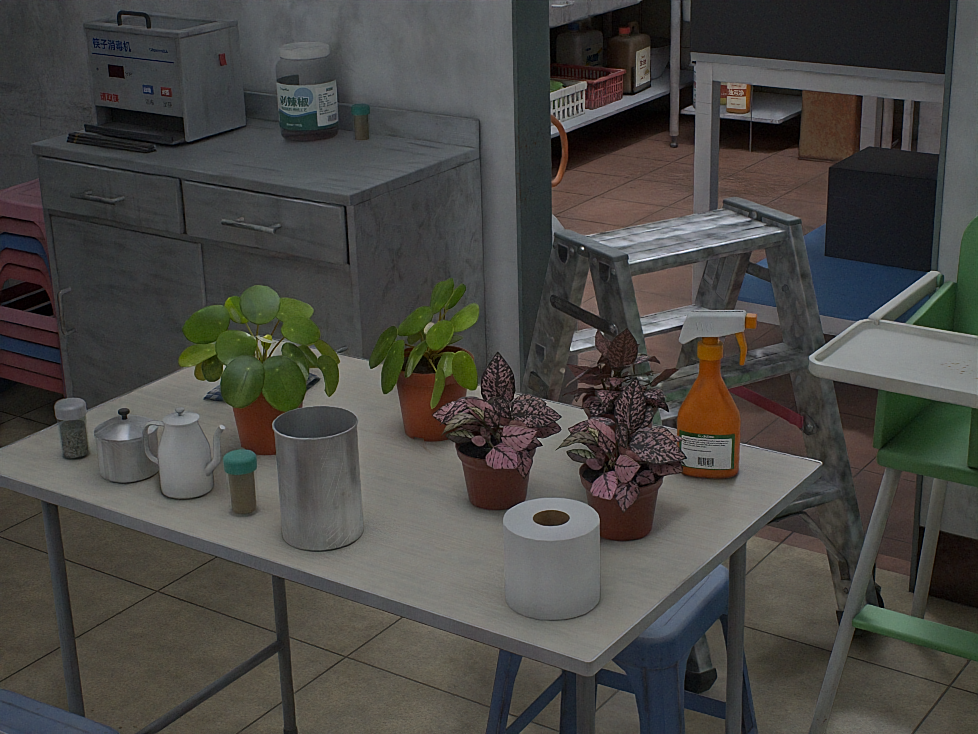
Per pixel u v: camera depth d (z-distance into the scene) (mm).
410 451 2298
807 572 3452
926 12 3848
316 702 3040
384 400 2476
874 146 5208
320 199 3323
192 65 3671
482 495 2110
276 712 3013
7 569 3564
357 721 2978
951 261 3099
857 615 2747
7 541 3689
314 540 2019
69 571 3547
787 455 2252
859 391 4372
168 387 2550
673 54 6803
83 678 3142
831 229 4655
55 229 3832
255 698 3059
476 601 1897
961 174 3036
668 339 4781
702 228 3151
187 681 3121
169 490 2169
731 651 2265
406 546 2030
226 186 3611
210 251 3588
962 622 3247
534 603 1849
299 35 3819
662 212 6028
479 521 2089
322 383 2548
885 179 4517
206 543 2061
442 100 3646
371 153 3593
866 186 4555
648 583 1926
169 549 3630
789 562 3495
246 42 3917
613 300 2966
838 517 3167
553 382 3227
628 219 5955
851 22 3958
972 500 3226
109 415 2451
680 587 1919
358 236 3325
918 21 3865
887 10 3899
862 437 4092
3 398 4493
